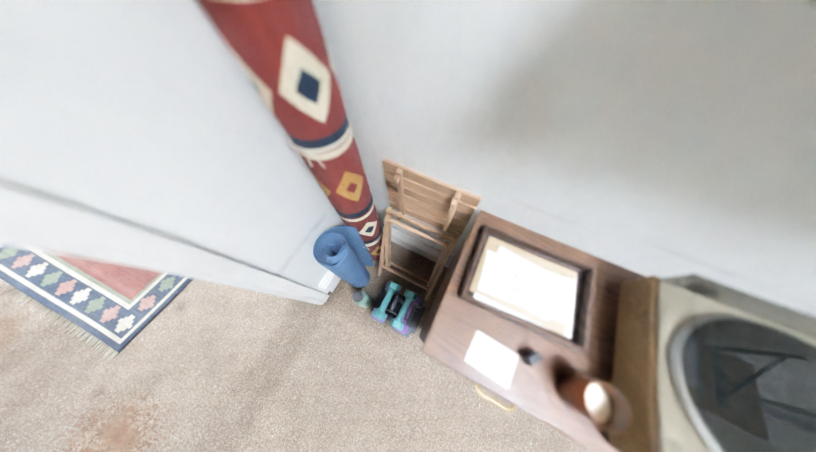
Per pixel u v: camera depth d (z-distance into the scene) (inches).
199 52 14.58
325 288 44.59
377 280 49.88
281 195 25.23
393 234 48.51
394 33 14.90
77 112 11.77
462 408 40.50
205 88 15.49
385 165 27.68
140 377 42.76
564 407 17.73
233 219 21.19
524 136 16.71
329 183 23.59
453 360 18.96
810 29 9.05
